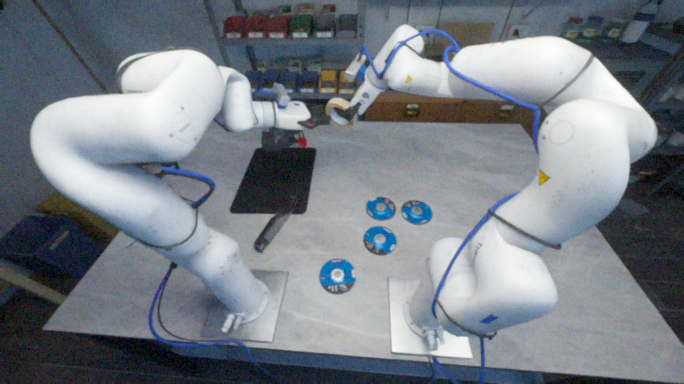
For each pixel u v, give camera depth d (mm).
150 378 1330
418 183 1058
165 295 766
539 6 1576
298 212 967
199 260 490
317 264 821
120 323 715
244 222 945
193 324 708
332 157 1190
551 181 311
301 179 1090
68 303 758
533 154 1164
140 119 281
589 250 828
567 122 285
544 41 332
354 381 1297
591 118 269
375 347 658
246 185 1074
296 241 882
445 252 483
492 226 393
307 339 675
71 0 1750
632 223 1901
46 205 1738
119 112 284
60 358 1403
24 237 1627
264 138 1242
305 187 1057
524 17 1610
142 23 1819
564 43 327
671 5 1525
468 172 1095
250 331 679
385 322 698
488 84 391
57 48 1854
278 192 1041
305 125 759
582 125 273
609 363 621
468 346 641
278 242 882
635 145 297
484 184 1043
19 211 1681
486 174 1083
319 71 1836
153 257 855
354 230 907
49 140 294
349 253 845
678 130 1747
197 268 492
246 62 1959
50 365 1383
